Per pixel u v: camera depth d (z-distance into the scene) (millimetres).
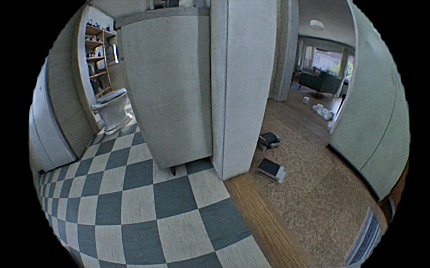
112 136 1095
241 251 400
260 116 523
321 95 3021
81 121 860
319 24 1587
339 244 270
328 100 2640
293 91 2788
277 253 362
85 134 932
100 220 396
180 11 265
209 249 411
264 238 440
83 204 421
